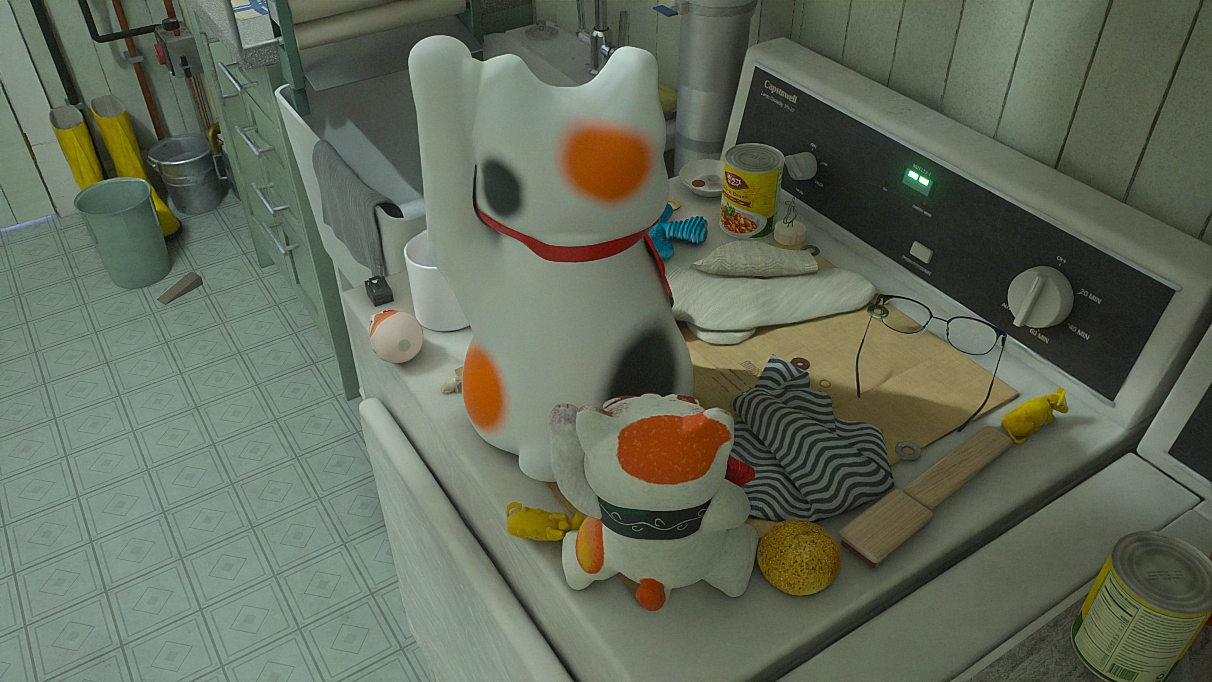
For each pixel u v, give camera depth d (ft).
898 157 3.810
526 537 2.884
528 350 2.831
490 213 2.705
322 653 6.019
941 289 3.759
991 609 2.715
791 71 4.208
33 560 6.594
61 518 6.879
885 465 3.080
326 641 6.085
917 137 3.733
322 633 6.131
